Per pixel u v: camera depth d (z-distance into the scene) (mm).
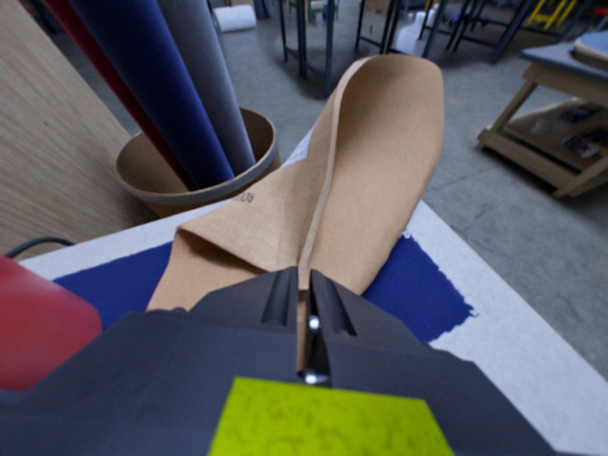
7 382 77
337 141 158
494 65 2495
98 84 2423
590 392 103
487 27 3672
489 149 1466
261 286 77
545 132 1302
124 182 422
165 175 639
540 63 1023
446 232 163
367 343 54
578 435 94
